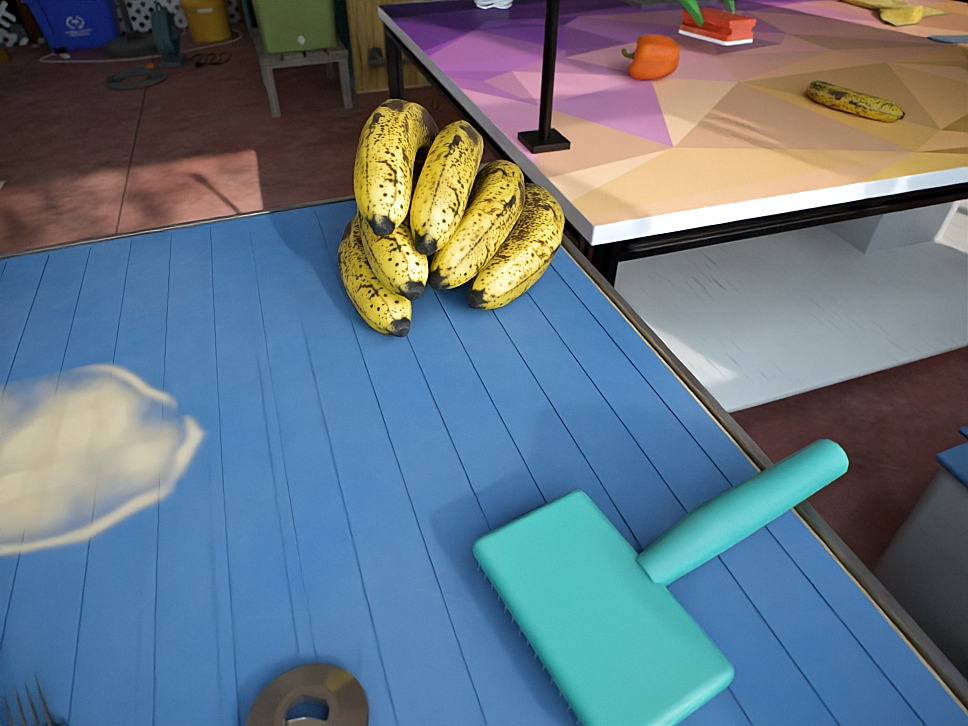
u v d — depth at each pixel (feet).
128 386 1.204
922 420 4.742
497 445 1.094
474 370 1.245
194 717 0.750
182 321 1.364
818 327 4.403
